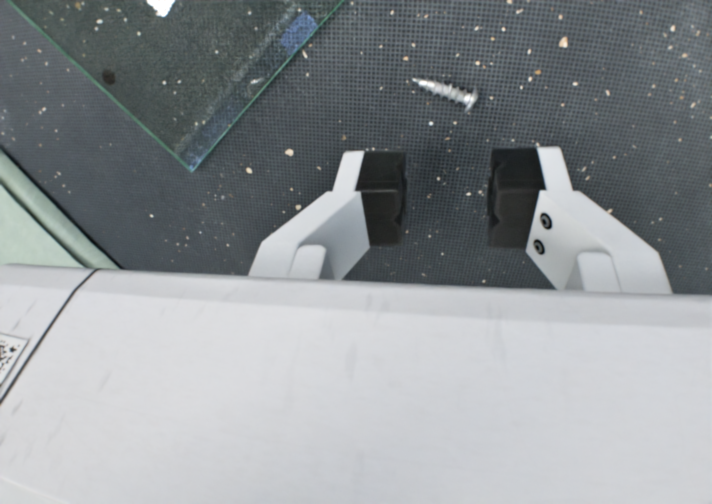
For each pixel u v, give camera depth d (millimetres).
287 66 132
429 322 55
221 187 163
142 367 58
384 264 171
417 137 138
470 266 164
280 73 134
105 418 53
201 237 179
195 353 58
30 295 72
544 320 52
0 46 143
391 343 54
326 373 52
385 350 53
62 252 184
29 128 162
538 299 55
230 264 185
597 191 137
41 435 53
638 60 112
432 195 149
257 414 50
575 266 67
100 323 64
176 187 167
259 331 58
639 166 129
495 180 86
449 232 157
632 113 121
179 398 54
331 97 136
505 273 162
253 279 66
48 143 165
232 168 157
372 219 95
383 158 95
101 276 73
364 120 138
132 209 177
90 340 62
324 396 51
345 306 59
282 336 57
